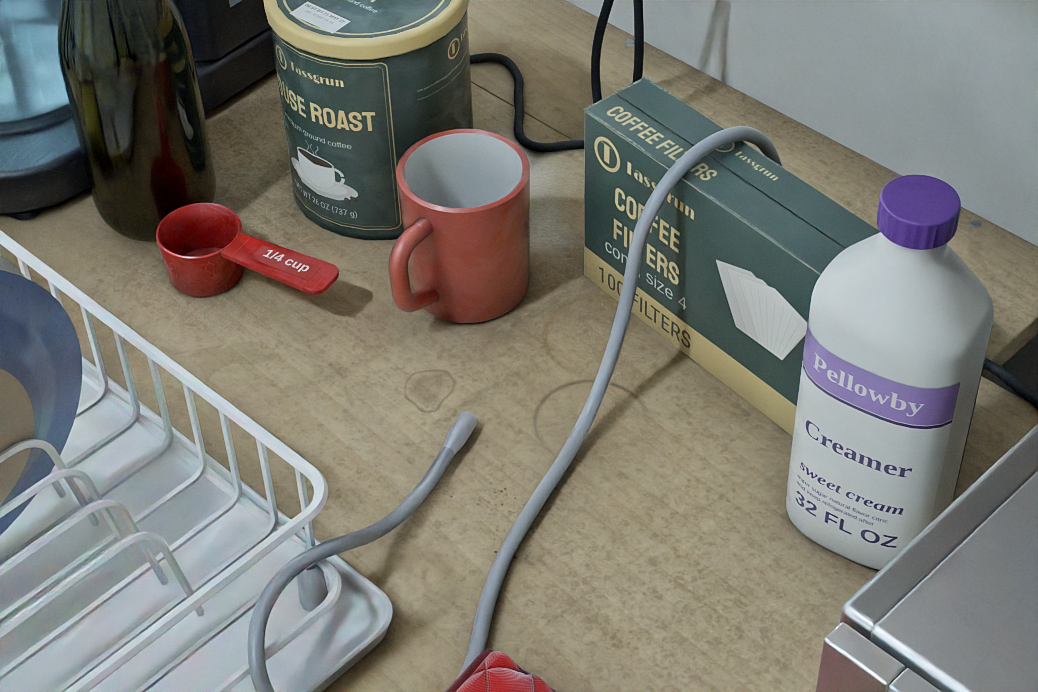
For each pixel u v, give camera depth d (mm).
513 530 996
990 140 1158
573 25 1366
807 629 956
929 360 862
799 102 1267
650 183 1048
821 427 931
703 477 1035
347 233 1191
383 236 1188
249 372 1104
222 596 976
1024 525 696
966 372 877
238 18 1264
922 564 683
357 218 1180
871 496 940
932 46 1151
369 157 1142
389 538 1007
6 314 867
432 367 1104
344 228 1189
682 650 948
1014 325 1120
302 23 1098
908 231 836
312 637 955
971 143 1171
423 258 1101
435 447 1056
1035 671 647
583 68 1326
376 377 1099
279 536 859
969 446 1047
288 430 1068
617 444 1054
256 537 956
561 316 1134
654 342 1116
